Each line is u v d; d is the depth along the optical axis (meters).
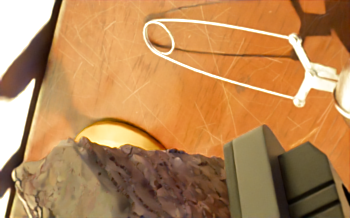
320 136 0.433
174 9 0.437
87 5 0.468
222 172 0.126
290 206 0.104
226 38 0.430
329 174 0.104
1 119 0.543
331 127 0.426
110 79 0.492
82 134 0.526
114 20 0.464
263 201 0.101
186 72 0.458
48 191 0.117
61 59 0.505
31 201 0.119
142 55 0.468
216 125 0.468
